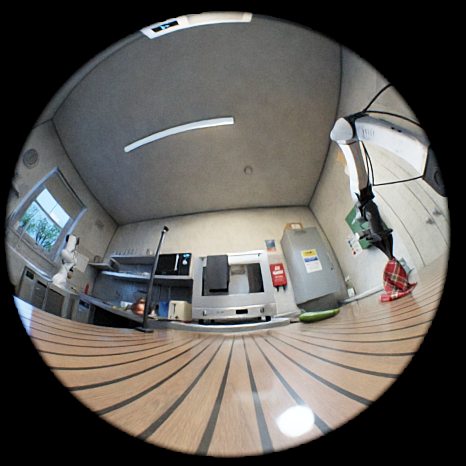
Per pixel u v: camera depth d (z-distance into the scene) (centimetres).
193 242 190.9
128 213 215.5
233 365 14.1
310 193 195.0
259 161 154.0
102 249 186.8
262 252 100.7
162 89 67.4
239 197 205.9
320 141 117.5
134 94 61.2
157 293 144.2
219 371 11.9
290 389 5.3
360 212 30.9
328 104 71.2
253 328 64.8
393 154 23.8
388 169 32.4
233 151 142.7
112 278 158.2
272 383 7.3
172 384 6.9
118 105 64.1
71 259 65.9
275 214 211.2
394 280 14.0
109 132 87.9
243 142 132.6
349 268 117.8
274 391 5.7
